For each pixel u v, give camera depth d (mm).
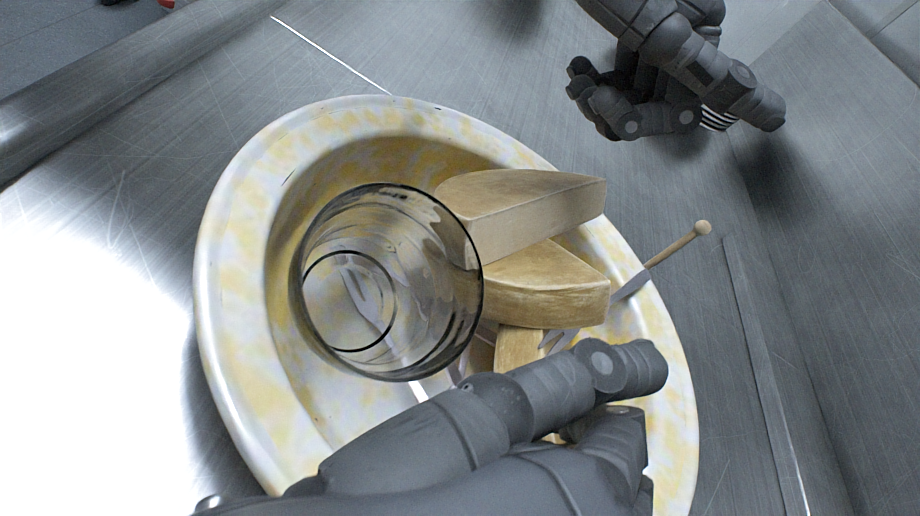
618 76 275
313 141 267
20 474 182
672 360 320
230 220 211
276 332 249
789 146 805
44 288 221
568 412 123
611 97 232
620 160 631
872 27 811
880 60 725
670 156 735
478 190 292
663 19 202
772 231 740
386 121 310
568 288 245
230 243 205
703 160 806
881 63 720
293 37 424
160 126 303
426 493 86
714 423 421
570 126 611
